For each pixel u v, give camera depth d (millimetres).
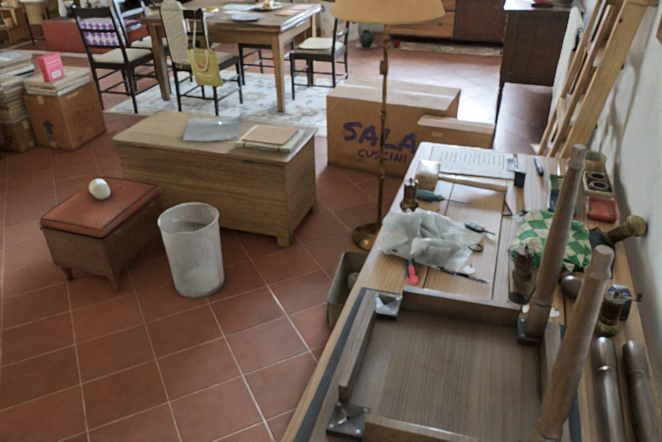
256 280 2713
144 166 2992
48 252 2954
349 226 3133
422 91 3593
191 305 2557
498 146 4061
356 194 3457
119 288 2642
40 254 2939
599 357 1105
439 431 907
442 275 1412
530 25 3675
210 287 2605
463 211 1688
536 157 1972
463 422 987
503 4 6171
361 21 2211
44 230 2541
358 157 3694
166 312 2517
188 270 2778
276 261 2848
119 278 2617
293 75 4868
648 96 1646
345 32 4812
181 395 2098
